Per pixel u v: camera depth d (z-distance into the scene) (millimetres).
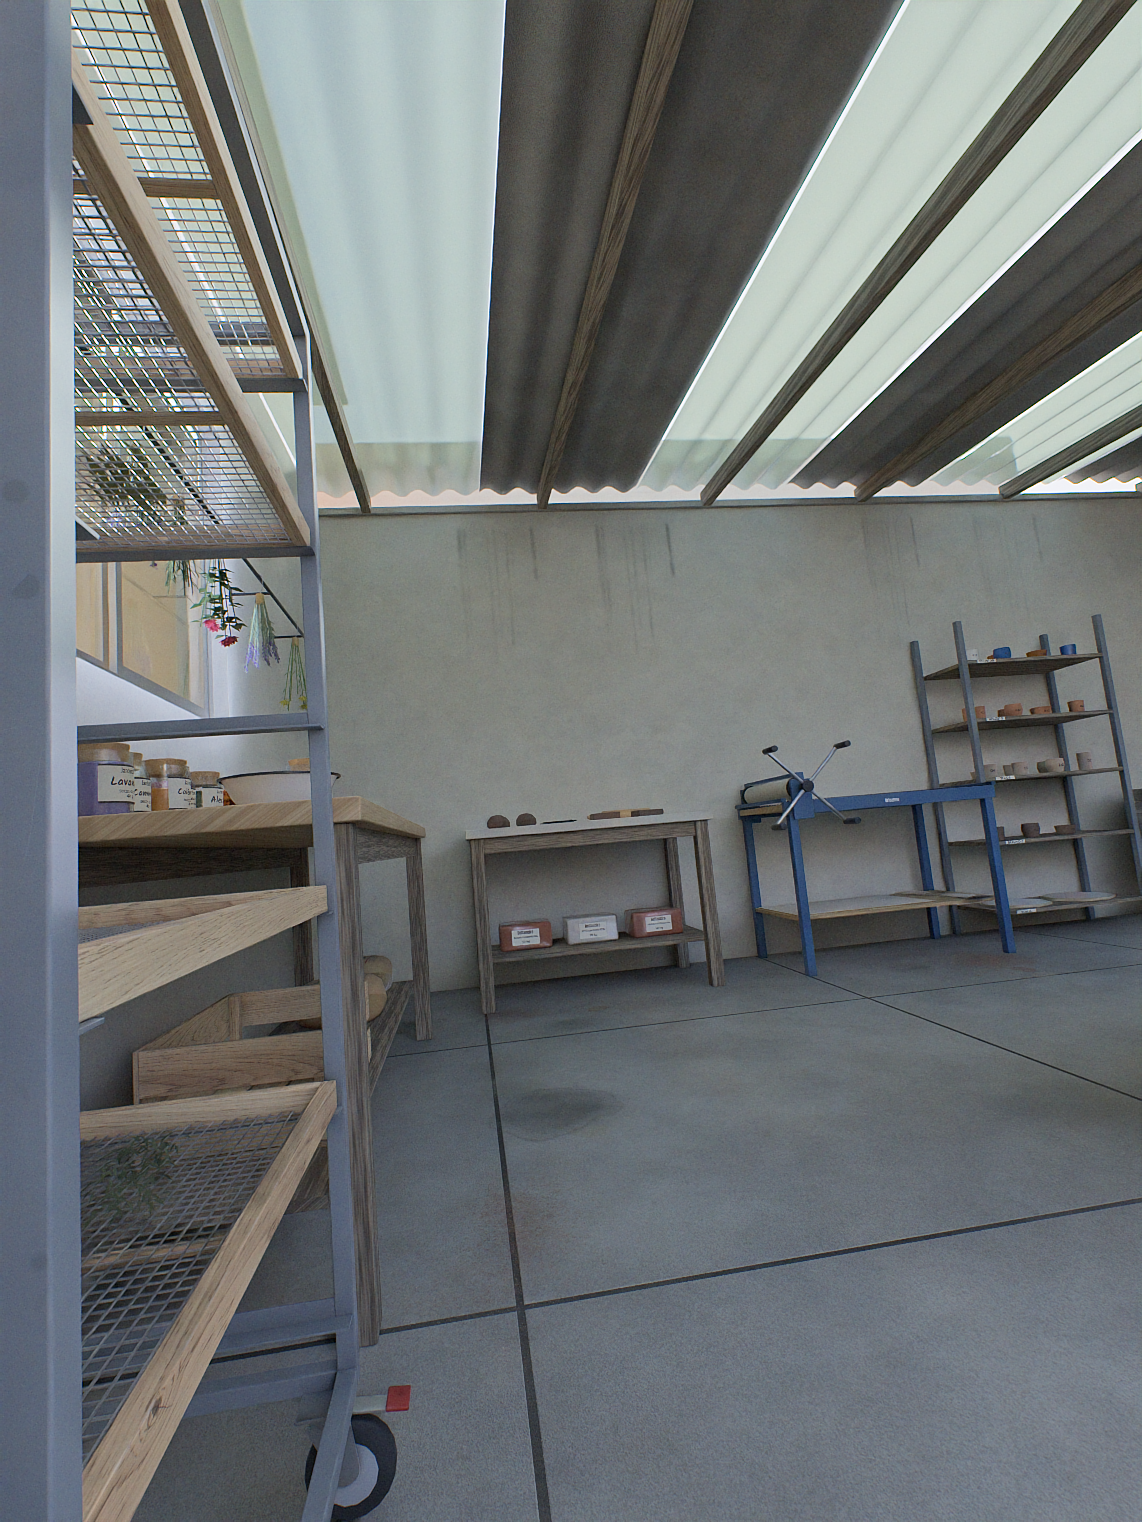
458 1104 1999
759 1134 1640
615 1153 1605
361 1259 1055
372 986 2124
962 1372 901
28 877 280
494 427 3332
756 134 1881
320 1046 1252
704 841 3267
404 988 2630
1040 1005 2474
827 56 1705
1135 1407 828
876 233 2252
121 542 866
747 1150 1565
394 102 1713
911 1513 726
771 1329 1007
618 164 1905
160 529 829
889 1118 1666
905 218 2249
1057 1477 751
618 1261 1197
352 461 3279
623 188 1895
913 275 2510
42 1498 255
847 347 2913
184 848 1619
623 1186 1452
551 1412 894
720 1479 782
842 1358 942
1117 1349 917
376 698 3779
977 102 1830
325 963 853
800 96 1811
